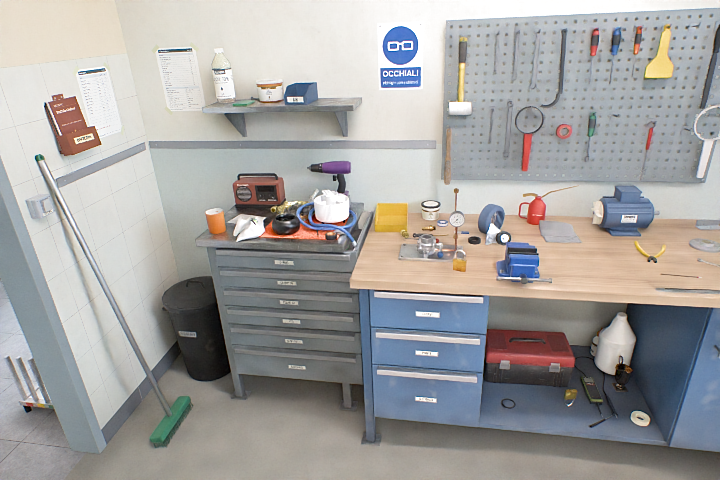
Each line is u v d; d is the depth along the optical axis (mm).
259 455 2209
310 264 2101
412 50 2110
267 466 2152
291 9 2129
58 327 1985
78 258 2083
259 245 2076
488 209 2081
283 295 2166
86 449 2258
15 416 2504
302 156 2413
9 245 1804
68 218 1939
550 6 1951
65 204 1924
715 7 1856
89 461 2220
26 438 2364
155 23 2261
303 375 2383
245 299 2246
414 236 2150
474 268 1870
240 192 2409
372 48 2139
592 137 2118
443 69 2124
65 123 1948
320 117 2313
